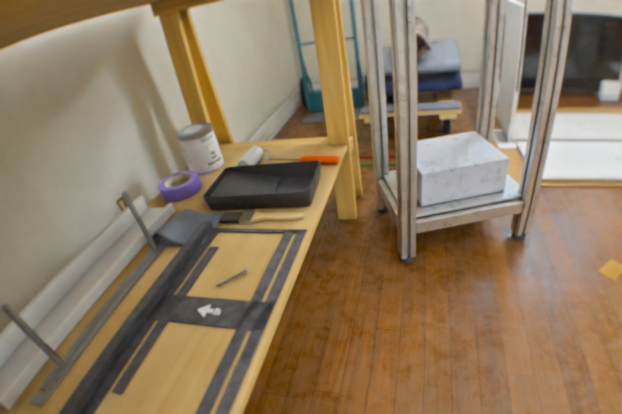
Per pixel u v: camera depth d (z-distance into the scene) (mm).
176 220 818
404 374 742
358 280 982
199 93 1073
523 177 902
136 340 565
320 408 711
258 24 1768
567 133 1452
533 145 829
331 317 894
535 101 781
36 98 713
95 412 470
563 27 655
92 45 844
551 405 634
